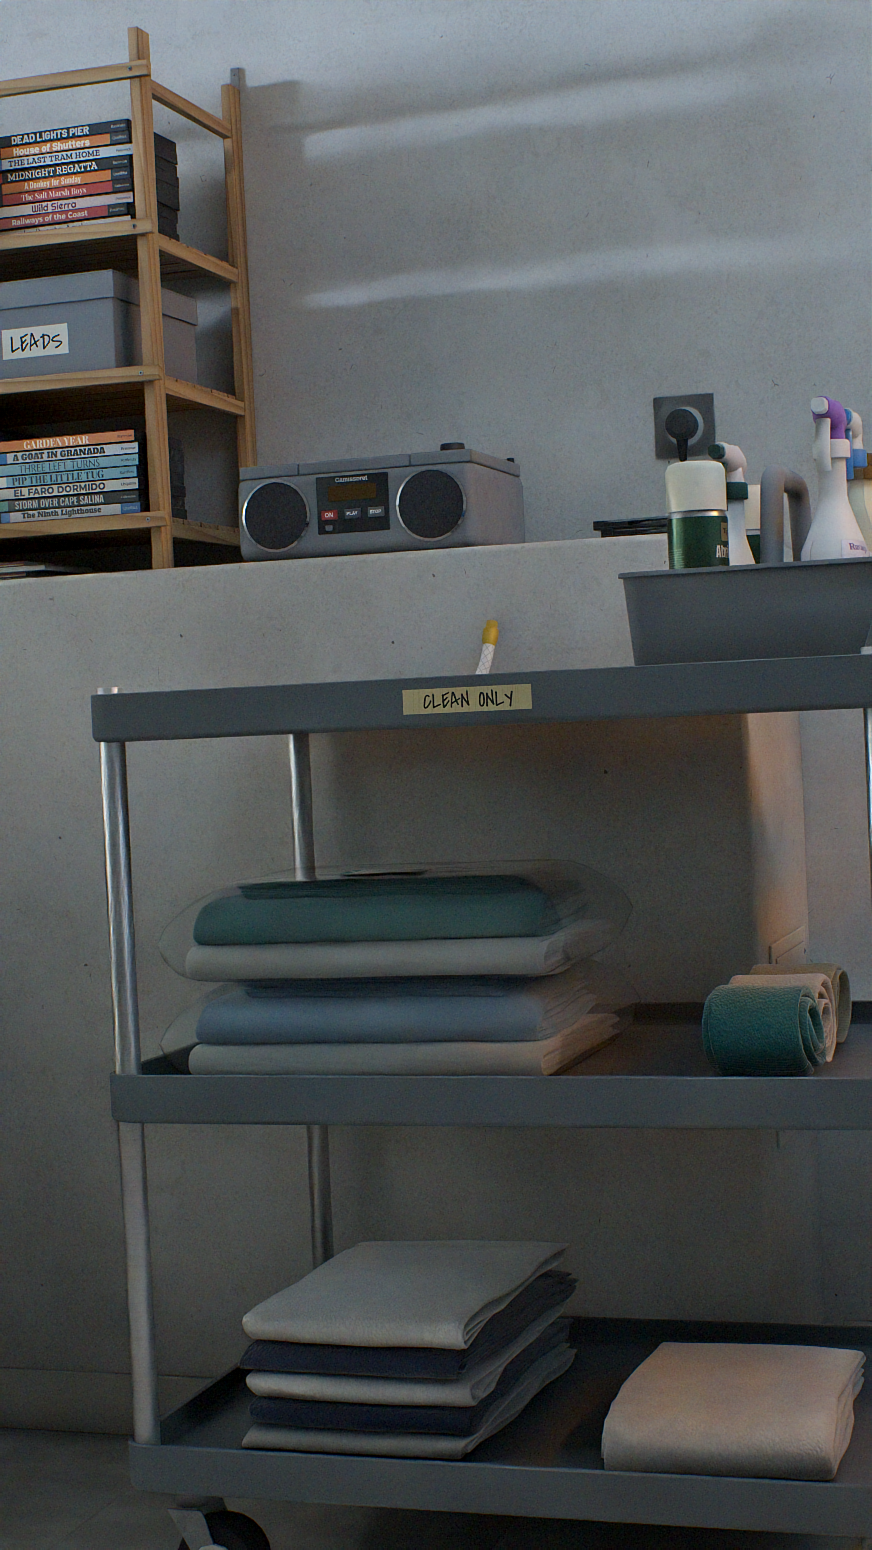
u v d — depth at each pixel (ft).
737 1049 7.000
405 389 9.932
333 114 9.989
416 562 8.702
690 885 8.424
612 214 9.628
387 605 8.743
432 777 8.712
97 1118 9.192
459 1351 7.176
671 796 8.434
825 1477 6.769
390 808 8.768
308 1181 8.925
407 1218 8.805
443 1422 7.121
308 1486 7.031
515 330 9.774
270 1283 8.989
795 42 9.370
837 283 9.353
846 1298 9.487
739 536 7.482
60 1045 9.231
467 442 9.856
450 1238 8.755
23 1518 8.242
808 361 9.401
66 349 9.220
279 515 9.027
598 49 9.621
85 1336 9.244
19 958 9.274
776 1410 6.975
